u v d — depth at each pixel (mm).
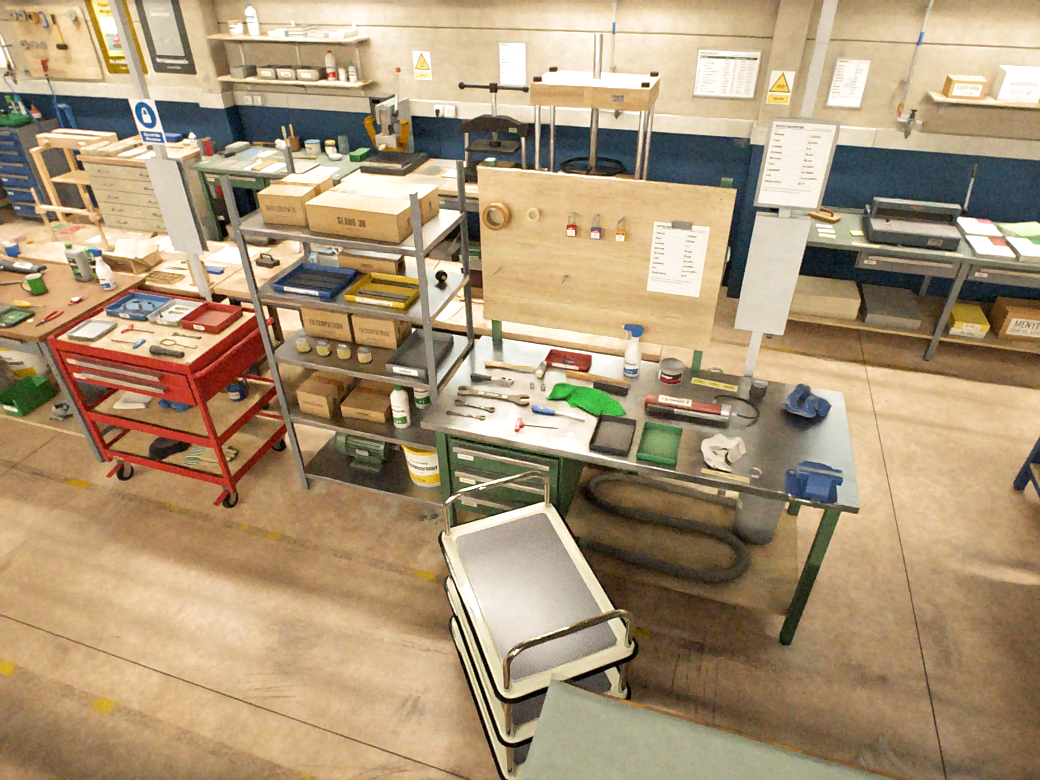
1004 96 4079
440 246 5593
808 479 2190
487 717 2385
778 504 2823
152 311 3343
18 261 3918
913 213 4341
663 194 2493
